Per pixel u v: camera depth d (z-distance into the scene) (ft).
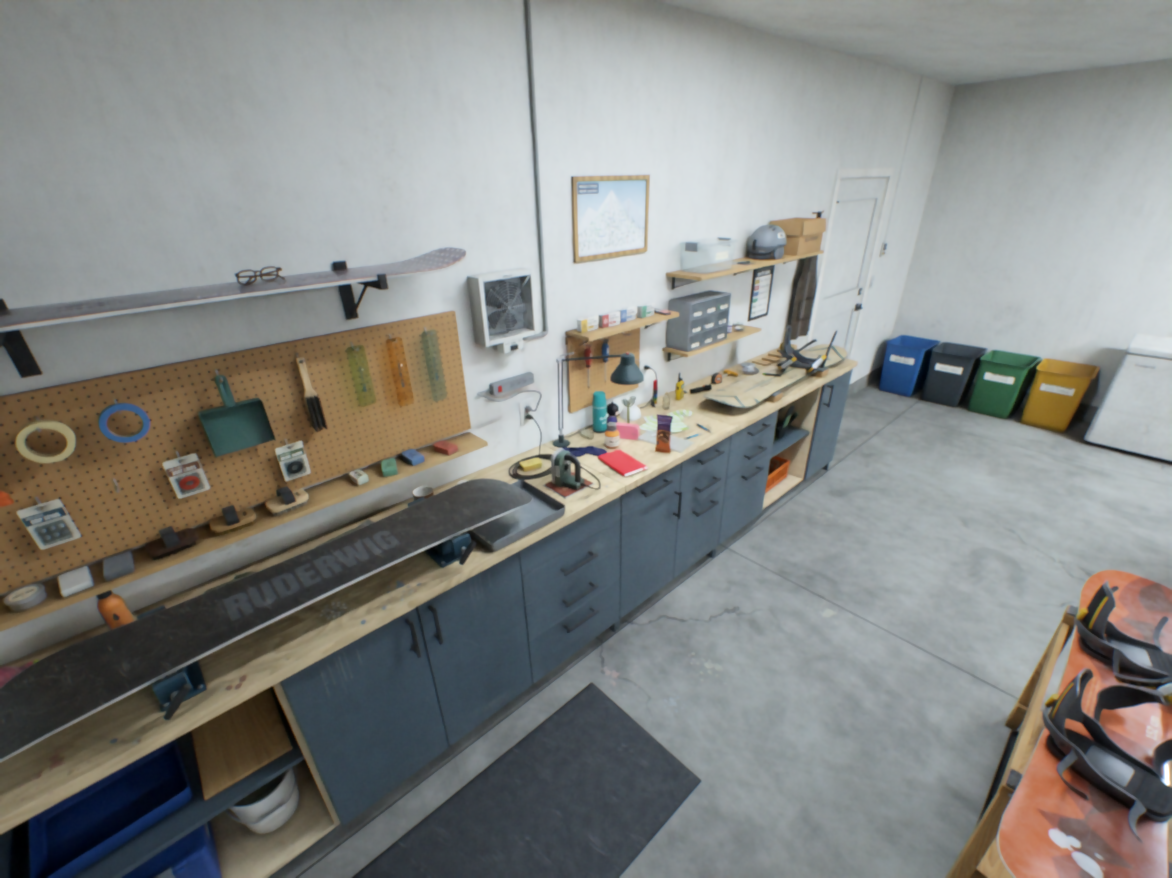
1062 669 7.935
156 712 4.349
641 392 9.987
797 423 12.054
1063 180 14.289
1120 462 13.422
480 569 5.986
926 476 13.060
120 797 5.055
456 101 5.933
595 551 7.554
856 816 6.196
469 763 6.887
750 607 9.247
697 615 9.112
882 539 10.863
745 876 5.694
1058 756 4.619
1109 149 13.497
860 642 8.493
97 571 4.952
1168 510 11.506
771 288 11.906
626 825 6.160
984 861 5.286
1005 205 15.329
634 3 7.085
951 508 11.794
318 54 4.944
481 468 7.937
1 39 3.699
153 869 4.973
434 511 6.065
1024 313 15.819
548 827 6.164
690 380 10.981
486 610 6.400
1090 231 14.232
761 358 12.371
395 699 5.866
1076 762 4.476
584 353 8.411
